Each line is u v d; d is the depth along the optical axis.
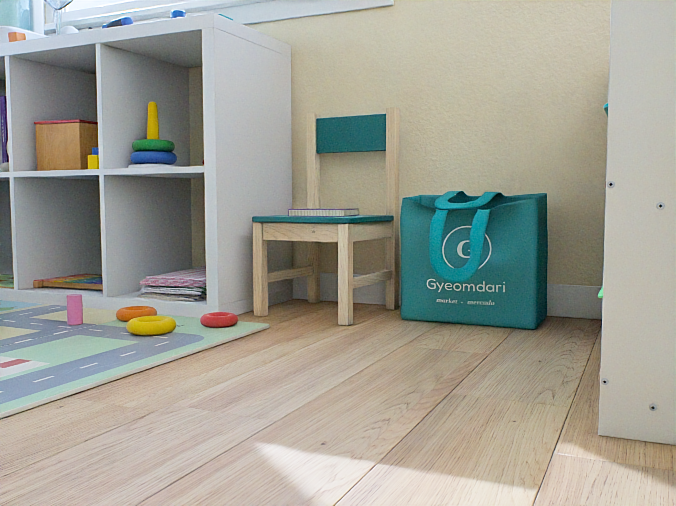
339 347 1.381
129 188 1.914
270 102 1.888
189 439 0.853
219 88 1.664
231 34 1.706
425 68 1.841
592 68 1.663
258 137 1.837
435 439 0.851
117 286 1.883
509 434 0.868
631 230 0.829
